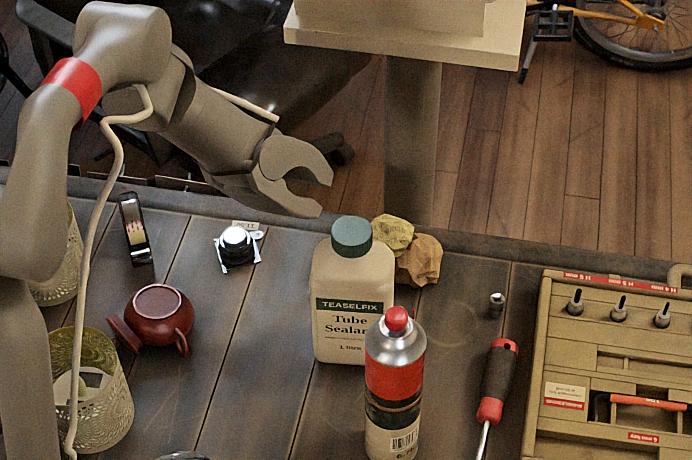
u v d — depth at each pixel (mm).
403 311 928
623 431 1079
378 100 2775
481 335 1200
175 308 1171
